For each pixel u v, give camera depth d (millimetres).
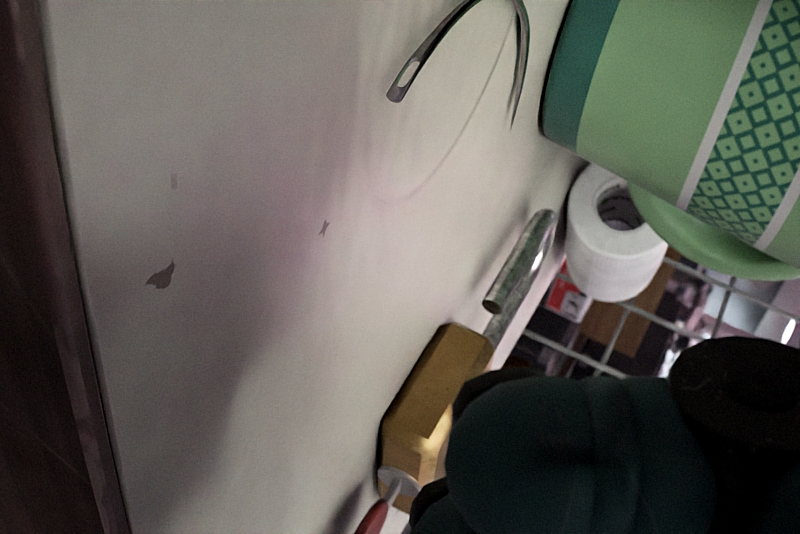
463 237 222
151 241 90
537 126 249
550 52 224
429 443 220
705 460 63
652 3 209
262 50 94
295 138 111
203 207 97
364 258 157
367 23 115
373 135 135
